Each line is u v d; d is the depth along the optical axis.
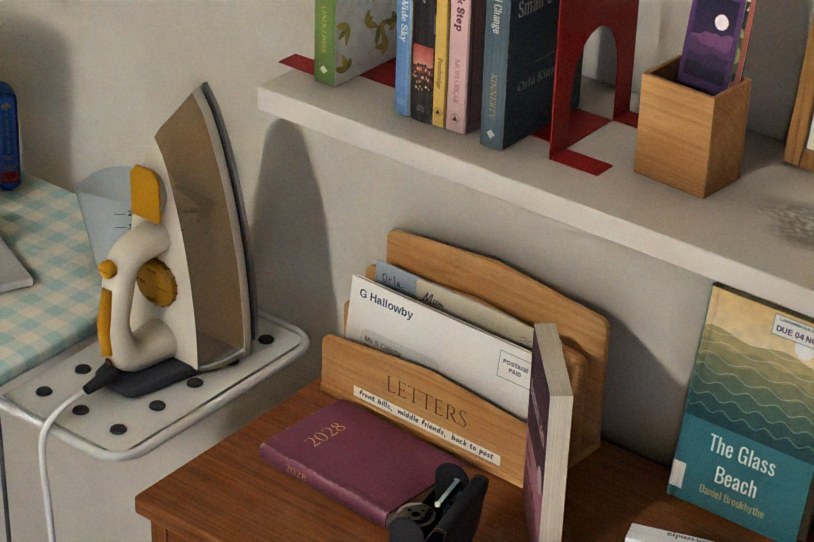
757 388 1.741
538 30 1.622
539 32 1.624
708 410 1.775
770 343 1.725
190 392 1.916
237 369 1.951
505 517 1.789
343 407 1.899
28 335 1.953
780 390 1.728
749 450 1.759
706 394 1.773
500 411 1.814
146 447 1.838
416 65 1.663
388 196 1.976
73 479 2.495
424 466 1.821
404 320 1.883
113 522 2.478
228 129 2.079
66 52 2.190
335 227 2.038
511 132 1.642
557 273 1.880
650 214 1.556
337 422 1.878
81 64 2.183
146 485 2.406
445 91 1.656
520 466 1.819
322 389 1.953
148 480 2.400
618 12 1.639
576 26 1.594
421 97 1.673
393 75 1.758
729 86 1.574
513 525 1.780
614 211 1.559
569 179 1.602
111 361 1.894
